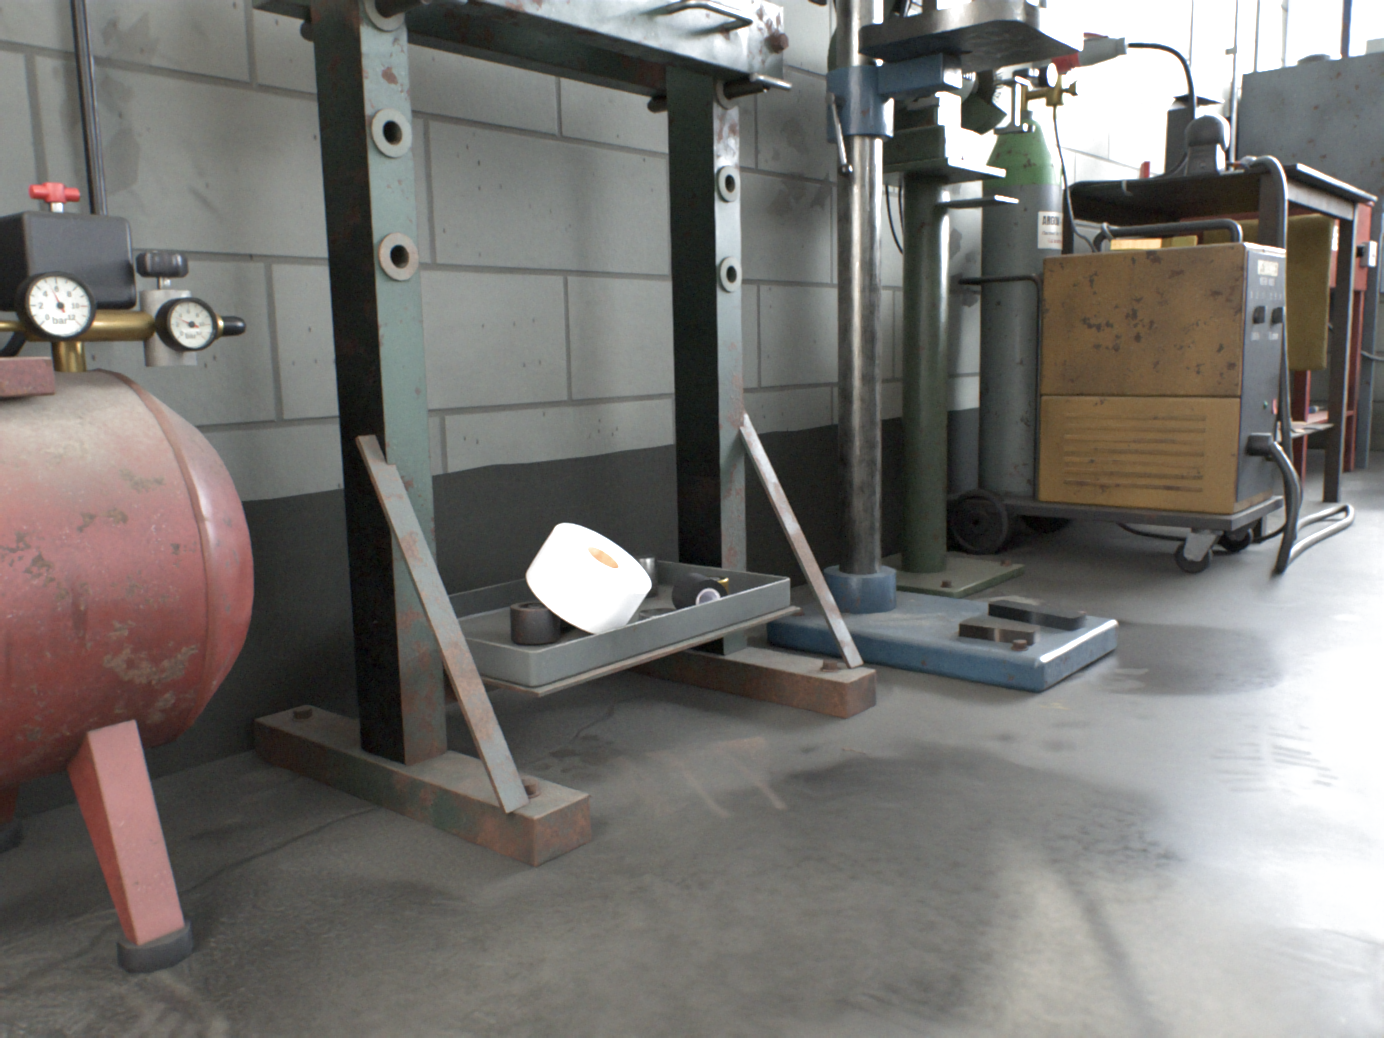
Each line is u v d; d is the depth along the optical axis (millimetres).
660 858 1109
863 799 1241
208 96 1337
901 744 1408
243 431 1402
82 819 1236
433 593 1150
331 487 1501
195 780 1343
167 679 958
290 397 1447
